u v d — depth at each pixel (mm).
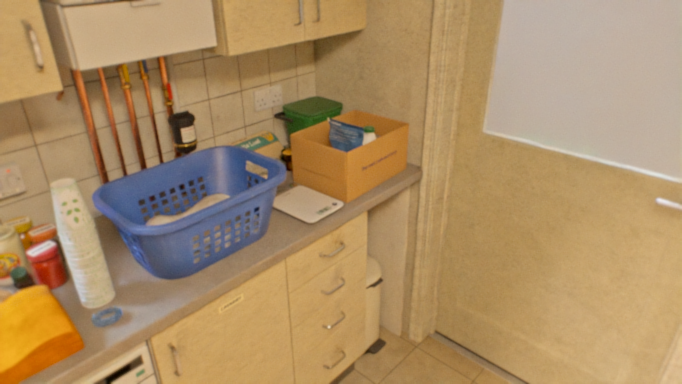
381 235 2189
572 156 1627
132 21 1225
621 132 1511
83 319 1183
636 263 1609
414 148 1937
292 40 1603
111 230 1545
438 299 2287
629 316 1689
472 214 1992
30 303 1109
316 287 1662
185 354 1307
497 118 1781
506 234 1916
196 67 1731
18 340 1040
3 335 1055
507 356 2125
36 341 1030
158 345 1228
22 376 1018
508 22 1631
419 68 1789
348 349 1962
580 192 1648
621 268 1649
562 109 1610
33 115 1394
